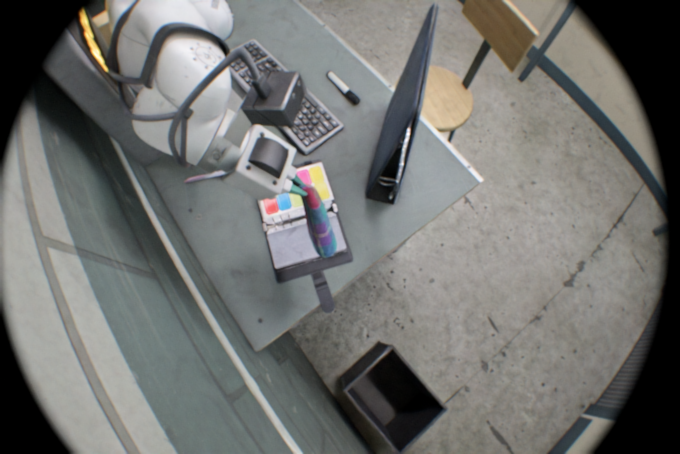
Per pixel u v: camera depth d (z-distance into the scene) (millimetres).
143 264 394
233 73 813
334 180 740
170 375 286
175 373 297
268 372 617
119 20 292
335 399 1236
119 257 340
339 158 758
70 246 257
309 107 779
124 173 554
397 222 710
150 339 295
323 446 602
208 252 683
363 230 703
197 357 369
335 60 855
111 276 298
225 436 300
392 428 1146
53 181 287
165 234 558
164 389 261
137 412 208
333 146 768
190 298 483
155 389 248
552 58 1714
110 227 364
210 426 288
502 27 829
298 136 746
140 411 212
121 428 181
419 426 1002
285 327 638
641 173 1588
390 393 1260
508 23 801
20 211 207
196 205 717
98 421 166
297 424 552
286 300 654
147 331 299
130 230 421
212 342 448
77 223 292
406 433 1026
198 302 499
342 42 877
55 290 204
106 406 182
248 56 199
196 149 307
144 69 258
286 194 715
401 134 473
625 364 1252
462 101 1122
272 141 337
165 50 246
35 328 162
